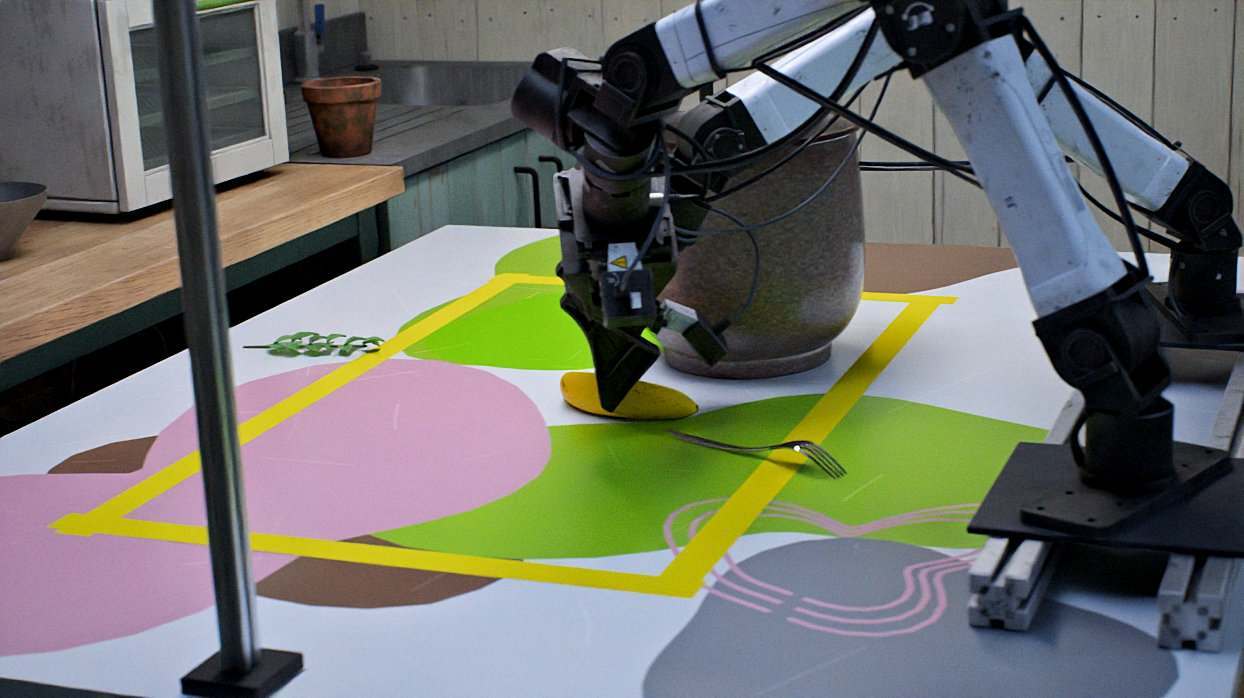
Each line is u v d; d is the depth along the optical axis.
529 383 1.978
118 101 2.330
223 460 1.279
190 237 1.249
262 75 2.592
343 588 1.484
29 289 2.072
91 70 2.329
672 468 1.713
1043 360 1.978
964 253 2.433
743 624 1.389
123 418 1.924
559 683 1.310
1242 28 3.193
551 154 3.209
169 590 1.495
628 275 1.601
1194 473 1.478
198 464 1.778
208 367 1.264
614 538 1.559
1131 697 1.254
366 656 1.364
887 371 1.964
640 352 1.810
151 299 2.245
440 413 1.895
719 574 1.478
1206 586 1.315
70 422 1.918
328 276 2.774
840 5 1.472
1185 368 1.931
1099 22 3.272
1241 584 1.418
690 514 1.603
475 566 1.514
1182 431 1.749
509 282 2.390
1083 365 1.427
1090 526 1.386
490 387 1.971
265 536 1.595
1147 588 1.419
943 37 1.413
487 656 1.356
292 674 1.334
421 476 1.721
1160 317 1.937
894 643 1.347
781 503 1.618
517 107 1.642
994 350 2.019
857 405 1.862
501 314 2.245
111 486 1.731
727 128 1.758
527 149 3.123
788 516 1.589
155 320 2.255
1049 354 1.445
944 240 3.466
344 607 1.449
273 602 1.464
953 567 1.472
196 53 1.222
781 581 1.460
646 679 1.310
